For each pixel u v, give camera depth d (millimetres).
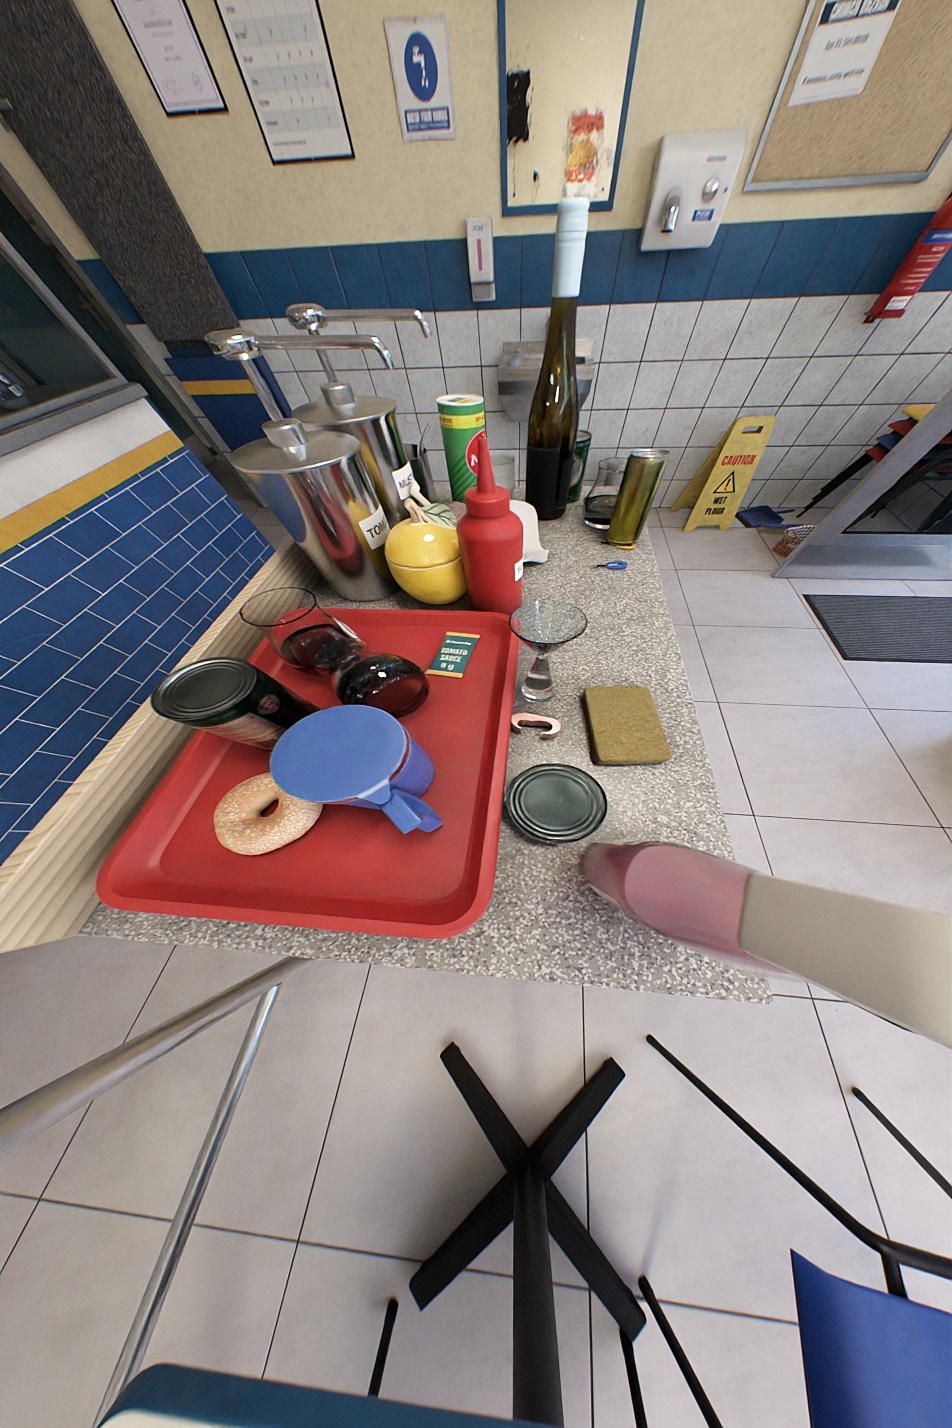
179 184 1251
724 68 1003
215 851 266
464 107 1083
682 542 2069
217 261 1418
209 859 263
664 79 1023
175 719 214
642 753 306
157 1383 244
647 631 421
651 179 1179
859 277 1346
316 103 1089
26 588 964
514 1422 237
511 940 245
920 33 940
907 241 1261
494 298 1443
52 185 1238
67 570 1045
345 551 392
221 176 1229
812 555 1677
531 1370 423
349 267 1409
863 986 60
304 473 306
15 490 929
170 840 272
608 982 229
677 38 970
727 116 1069
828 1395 367
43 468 978
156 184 1222
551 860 274
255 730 250
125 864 251
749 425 1683
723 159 1076
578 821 264
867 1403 359
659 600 455
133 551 1211
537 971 234
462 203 1249
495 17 961
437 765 303
